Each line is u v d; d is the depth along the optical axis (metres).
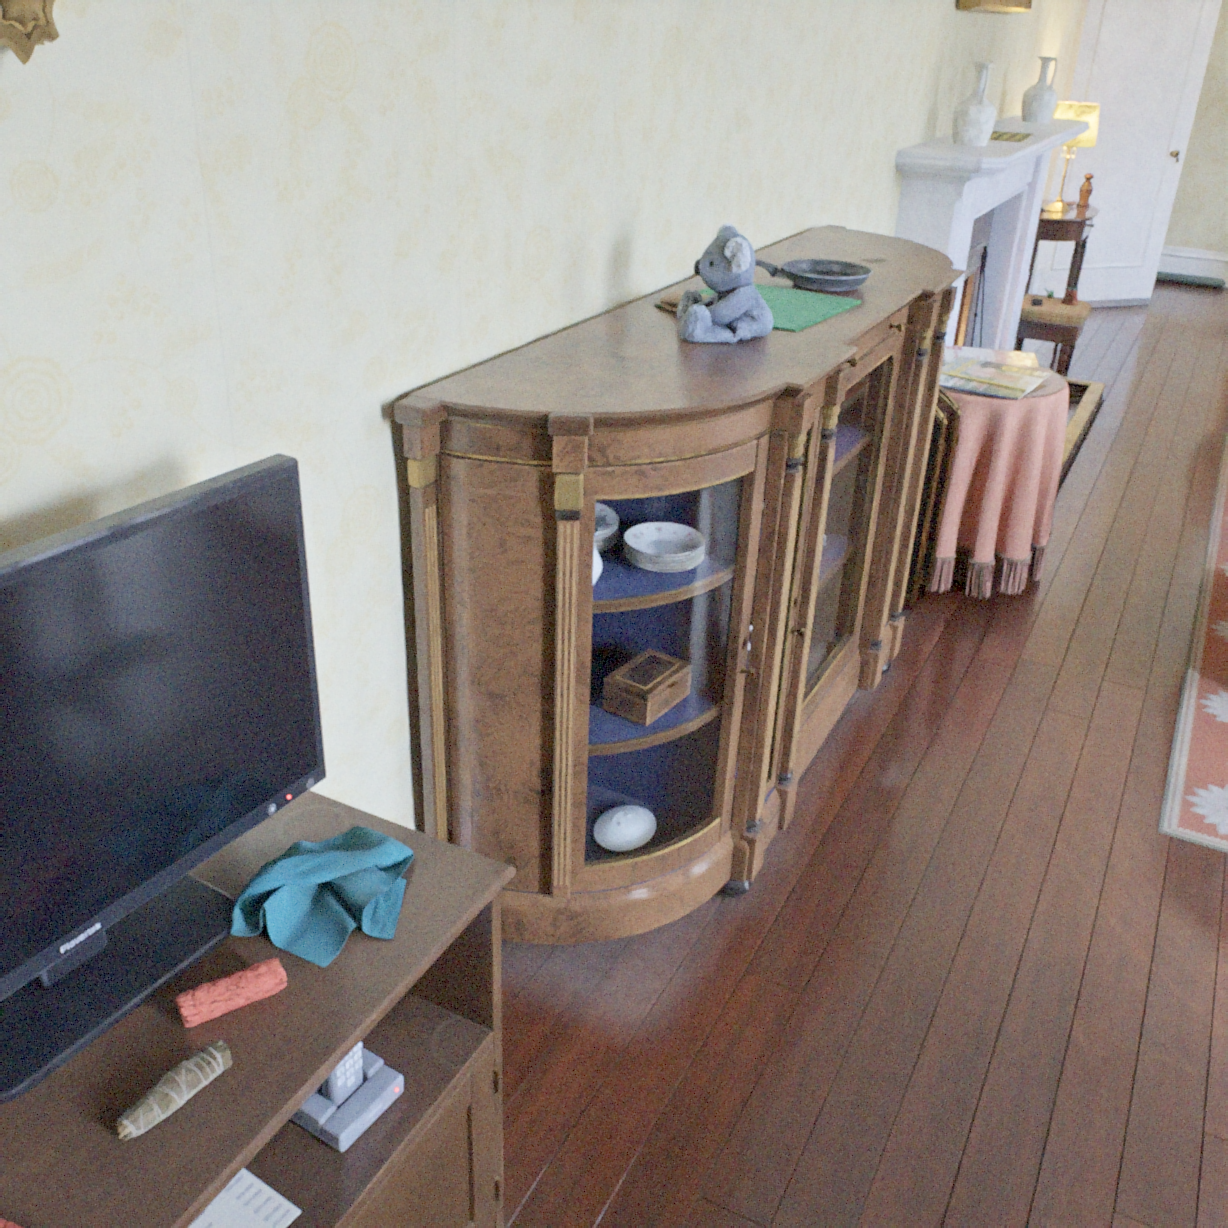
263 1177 1.355
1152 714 3.223
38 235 1.220
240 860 1.450
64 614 1.111
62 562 1.094
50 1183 1.051
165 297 1.386
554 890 2.182
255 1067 1.172
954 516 3.719
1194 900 2.541
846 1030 2.180
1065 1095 2.067
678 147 2.509
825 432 2.189
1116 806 2.837
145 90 1.293
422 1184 1.492
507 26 1.860
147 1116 1.094
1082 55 6.966
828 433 2.189
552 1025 2.165
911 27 3.826
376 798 2.061
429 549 1.915
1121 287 7.809
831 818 2.753
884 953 2.363
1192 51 7.193
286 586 1.359
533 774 2.095
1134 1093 2.076
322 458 1.710
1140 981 2.320
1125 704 3.265
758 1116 2.003
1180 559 4.171
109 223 1.293
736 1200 1.860
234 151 1.426
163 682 1.238
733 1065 2.098
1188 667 3.460
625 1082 2.056
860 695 3.255
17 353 1.231
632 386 1.893
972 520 3.807
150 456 1.423
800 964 2.327
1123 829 2.757
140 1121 1.090
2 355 1.216
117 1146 1.087
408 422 1.776
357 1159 1.381
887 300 2.536
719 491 2.113
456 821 2.186
